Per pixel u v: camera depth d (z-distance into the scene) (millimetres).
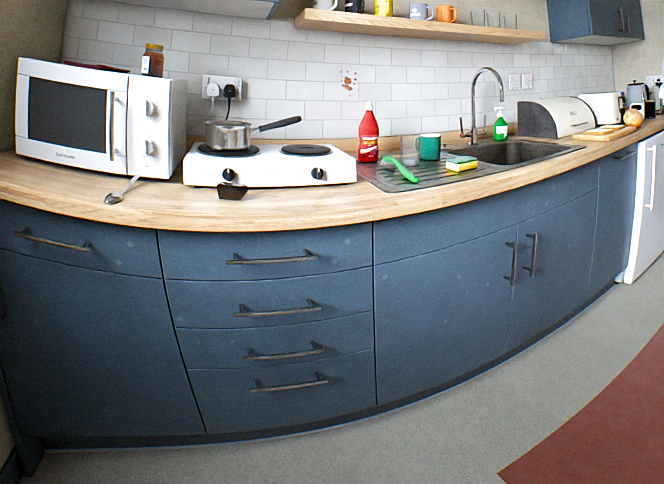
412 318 681
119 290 404
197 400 362
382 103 1424
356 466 356
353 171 856
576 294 961
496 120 1685
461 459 374
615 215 1154
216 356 443
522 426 466
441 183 850
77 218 415
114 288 400
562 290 932
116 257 431
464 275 781
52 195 378
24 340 220
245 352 478
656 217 1284
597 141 1237
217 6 1077
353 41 1430
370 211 683
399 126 1434
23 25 620
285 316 555
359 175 947
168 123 692
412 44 1558
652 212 1266
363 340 608
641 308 915
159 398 321
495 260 837
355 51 1425
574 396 541
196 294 487
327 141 1266
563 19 1953
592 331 877
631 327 812
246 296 535
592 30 1758
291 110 1245
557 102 1616
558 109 1541
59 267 348
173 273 481
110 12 996
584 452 308
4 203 324
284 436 432
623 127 1337
